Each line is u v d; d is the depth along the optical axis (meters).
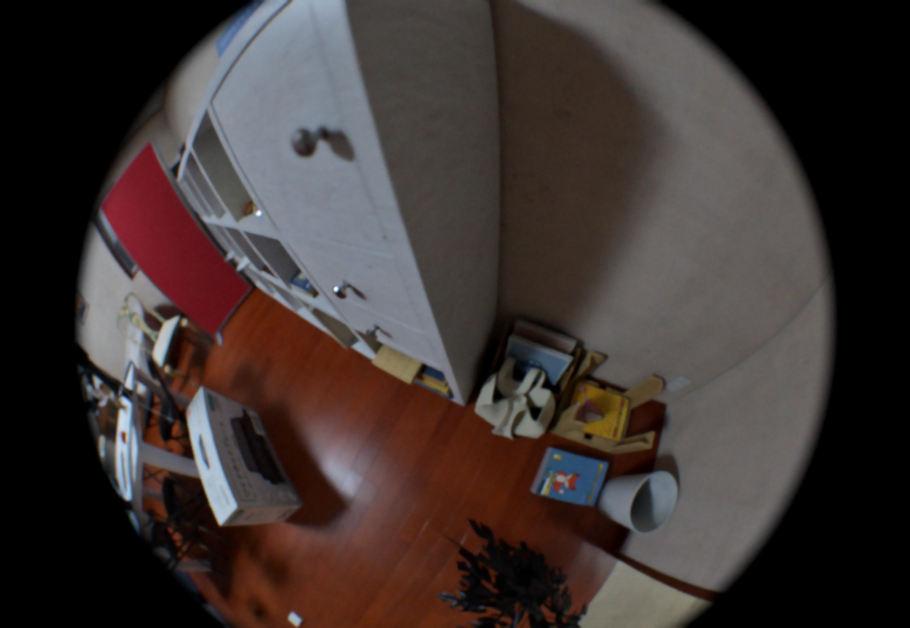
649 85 0.140
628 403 0.817
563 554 0.570
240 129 0.169
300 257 0.466
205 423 0.555
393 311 0.452
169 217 0.618
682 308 0.425
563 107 0.258
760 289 0.216
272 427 0.948
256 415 0.961
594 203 0.382
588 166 0.328
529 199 0.453
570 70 0.192
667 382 0.666
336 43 0.071
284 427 0.948
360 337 0.812
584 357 0.771
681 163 0.210
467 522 0.706
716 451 0.343
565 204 0.419
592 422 0.785
